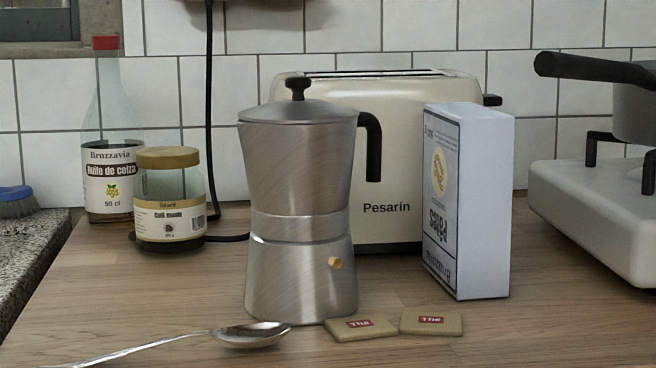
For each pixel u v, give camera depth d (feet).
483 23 3.728
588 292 2.555
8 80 3.529
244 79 3.648
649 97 2.733
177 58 3.596
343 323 2.279
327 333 2.264
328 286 2.318
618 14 3.795
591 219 2.689
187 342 2.215
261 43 3.626
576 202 2.810
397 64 3.717
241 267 2.830
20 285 2.777
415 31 3.698
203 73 3.622
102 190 3.247
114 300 2.531
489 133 2.392
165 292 2.596
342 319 2.307
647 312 2.389
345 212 2.355
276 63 3.651
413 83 2.822
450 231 2.498
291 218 2.277
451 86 2.843
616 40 3.818
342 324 2.272
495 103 3.057
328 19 3.641
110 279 2.723
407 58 3.717
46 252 3.167
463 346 2.170
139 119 3.627
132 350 2.085
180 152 2.934
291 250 2.289
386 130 2.823
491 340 2.206
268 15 3.606
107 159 3.221
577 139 3.890
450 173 2.472
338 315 2.341
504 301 2.488
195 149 2.990
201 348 2.176
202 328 2.308
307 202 2.267
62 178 3.637
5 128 3.566
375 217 2.872
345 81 2.802
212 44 3.602
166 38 3.573
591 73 2.410
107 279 2.723
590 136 3.116
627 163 3.205
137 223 2.951
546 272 2.745
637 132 2.792
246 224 3.371
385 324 2.268
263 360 2.099
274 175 2.255
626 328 2.276
